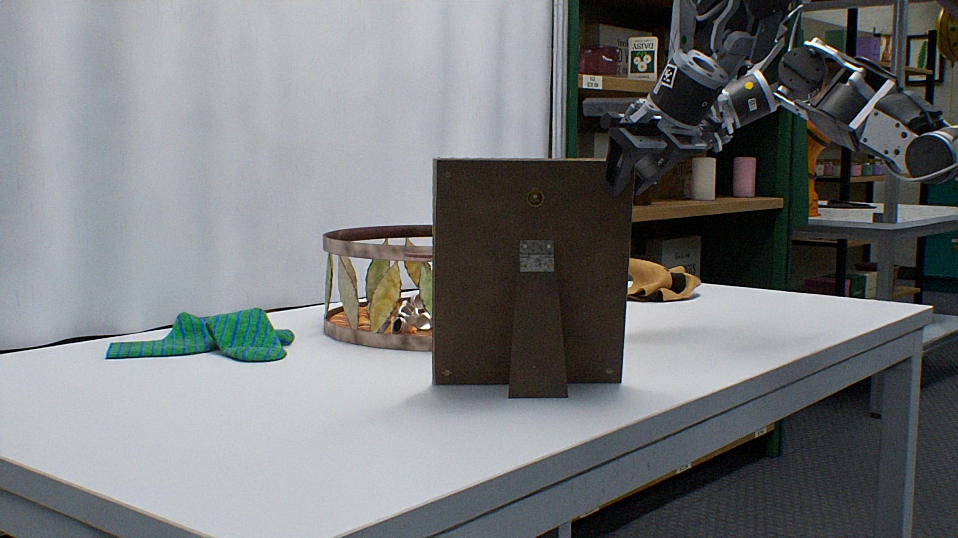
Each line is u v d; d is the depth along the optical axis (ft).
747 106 4.333
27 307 4.201
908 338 5.323
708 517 9.649
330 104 5.369
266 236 5.158
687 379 3.741
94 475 2.622
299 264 5.310
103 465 2.703
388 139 5.735
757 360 4.078
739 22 3.029
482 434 3.019
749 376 3.798
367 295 5.091
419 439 2.963
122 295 4.512
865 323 4.943
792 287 19.490
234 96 4.911
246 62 4.948
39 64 4.155
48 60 4.192
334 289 5.467
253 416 3.195
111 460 2.746
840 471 11.033
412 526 2.421
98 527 2.499
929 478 10.819
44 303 4.260
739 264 11.659
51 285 4.291
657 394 3.515
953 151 3.820
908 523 5.595
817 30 19.377
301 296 5.331
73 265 4.407
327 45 5.331
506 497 2.696
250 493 2.499
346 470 2.680
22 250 4.170
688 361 4.050
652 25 11.490
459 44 6.180
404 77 5.825
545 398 3.448
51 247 4.277
